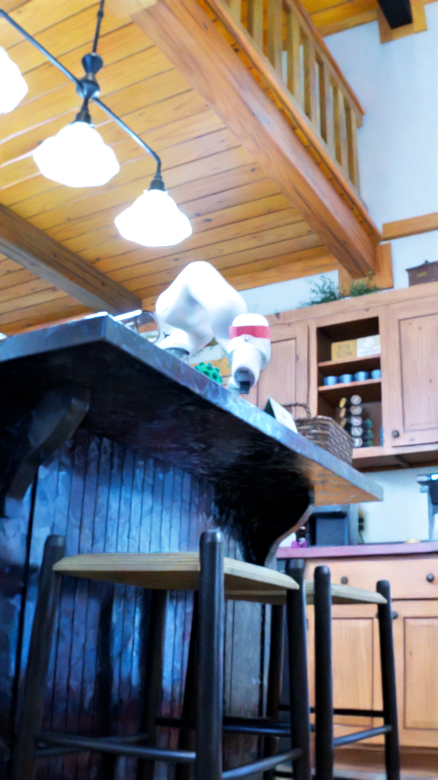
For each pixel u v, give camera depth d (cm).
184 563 100.3
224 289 154.5
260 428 132.9
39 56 274.5
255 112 279.3
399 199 407.1
